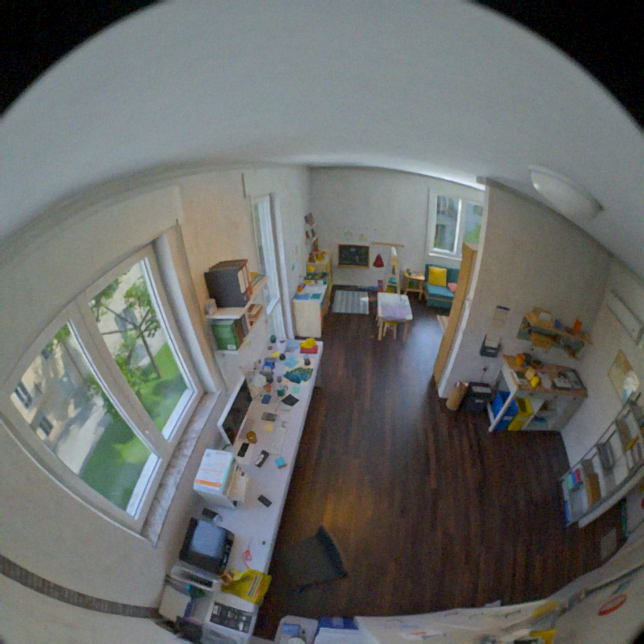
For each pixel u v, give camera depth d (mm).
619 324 1294
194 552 1412
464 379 3227
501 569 1660
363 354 4254
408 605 1648
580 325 1969
